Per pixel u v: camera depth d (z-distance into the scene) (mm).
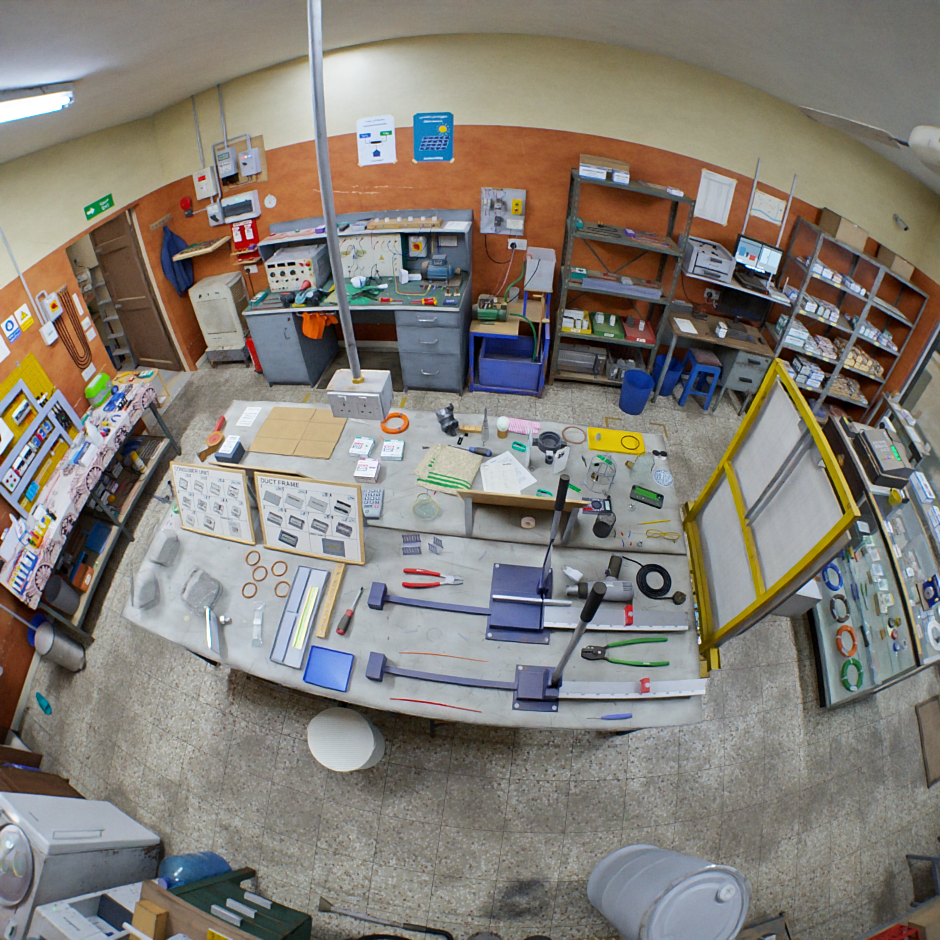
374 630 1379
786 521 1165
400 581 1507
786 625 2124
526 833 1472
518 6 1041
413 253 3029
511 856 1386
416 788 1626
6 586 1242
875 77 523
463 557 1579
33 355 1587
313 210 2813
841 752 1463
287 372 3353
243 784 1503
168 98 1500
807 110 578
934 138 265
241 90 1836
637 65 1662
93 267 2891
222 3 536
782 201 2165
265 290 3095
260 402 2145
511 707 1219
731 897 683
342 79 1906
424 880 1278
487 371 3309
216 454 1790
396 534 1636
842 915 718
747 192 2221
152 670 1825
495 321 3091
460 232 2929
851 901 756
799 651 1992
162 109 1748
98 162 1528
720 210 2414
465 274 3134
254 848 1257
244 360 3674
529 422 2052
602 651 1326
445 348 3054
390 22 1254
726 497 1639
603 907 984
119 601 2079
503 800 1596
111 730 1478
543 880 1283
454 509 1719
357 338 3830
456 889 1251
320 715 1563
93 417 2211
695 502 1848
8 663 1279
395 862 1338
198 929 501
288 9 769
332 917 1058
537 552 1598
